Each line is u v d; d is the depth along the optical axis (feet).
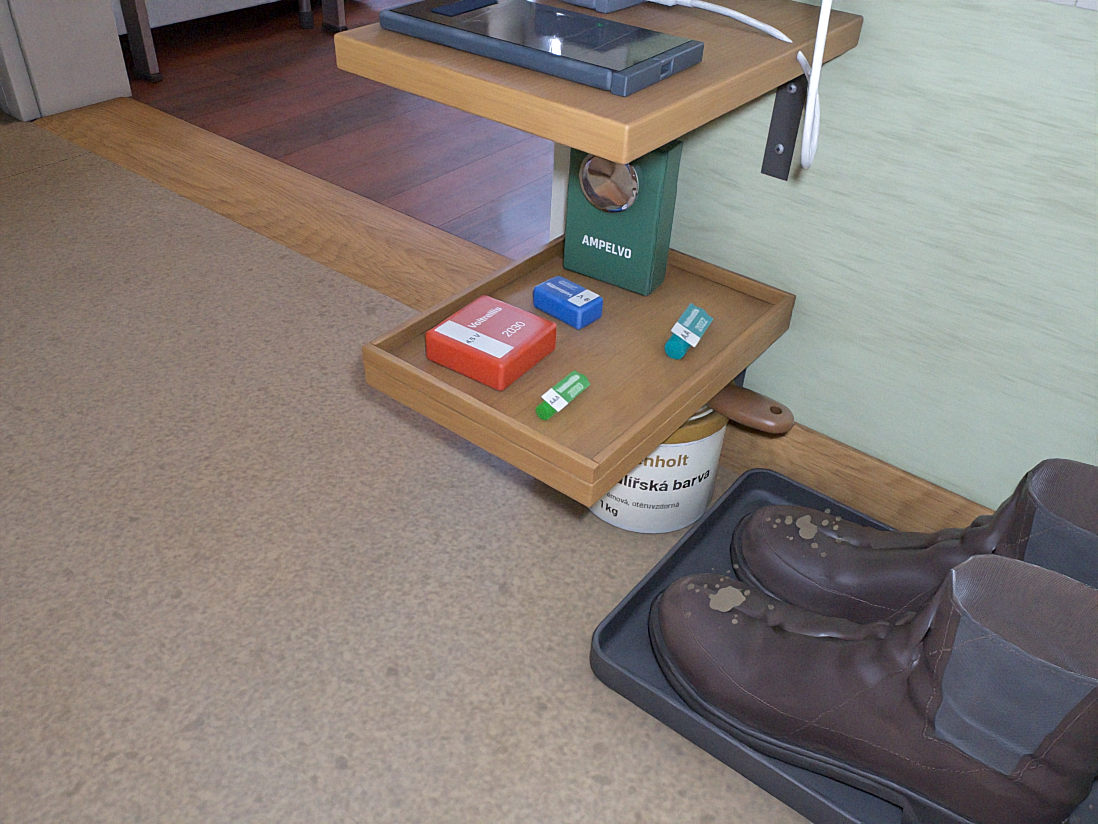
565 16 1.545
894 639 1.595
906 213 1.896
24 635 1.968
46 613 2.017
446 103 1.436
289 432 2.545
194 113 4.387
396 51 1.458
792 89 1.916
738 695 1.790
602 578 2.174
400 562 2.184
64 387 2.658
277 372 2.765
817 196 2.000
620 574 2.187
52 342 2.834
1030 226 1.760
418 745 1.806
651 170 2.003
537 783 1.755
